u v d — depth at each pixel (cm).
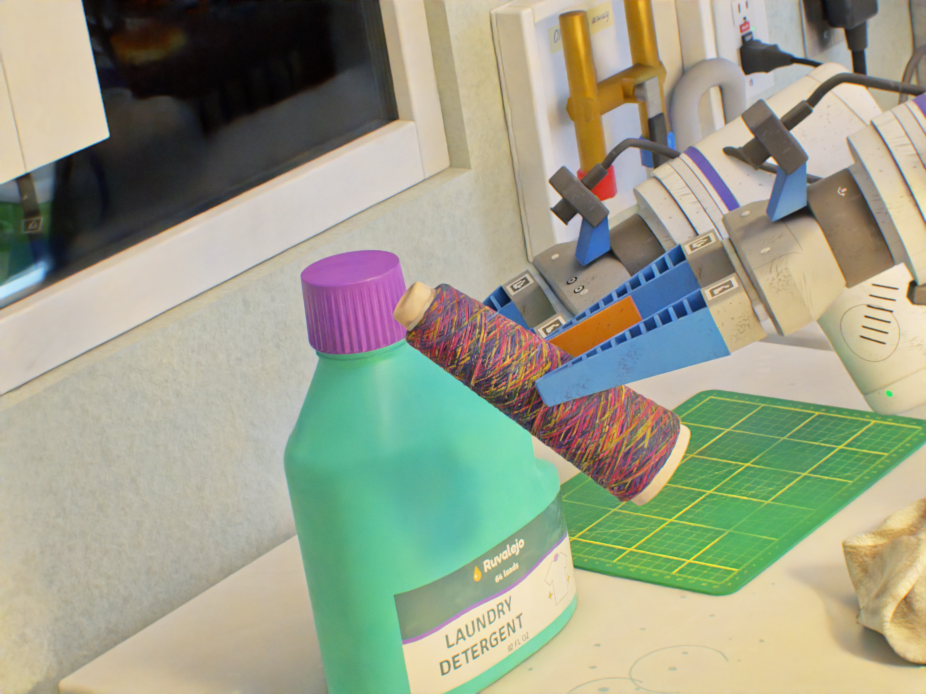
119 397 186.7
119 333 188.8
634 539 185.5
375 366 161.3
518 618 170.0
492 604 167.7
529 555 170.2
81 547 185.5
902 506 184.3
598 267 180.0
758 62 240.3
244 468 197.5
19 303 183.0
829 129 177.4
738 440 198.9
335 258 164.0
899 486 187.5
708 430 201.6
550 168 216.5
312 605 167.2
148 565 190.8
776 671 164.9
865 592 169.2
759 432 199.7
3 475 179.2
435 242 211.7
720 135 180.2
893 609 162.5
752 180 177.3
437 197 211.2
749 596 175.1
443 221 212.1
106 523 187.1
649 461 149.5
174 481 191.9
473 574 166.0
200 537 194.7
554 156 221.4
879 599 164.2
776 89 247.6
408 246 209.2
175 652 180.6
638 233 179.7
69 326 185.0
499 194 217.3
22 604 181.8
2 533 179.7
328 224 204.6
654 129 220.3
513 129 216.5
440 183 211.9
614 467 149.7
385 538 161.6
